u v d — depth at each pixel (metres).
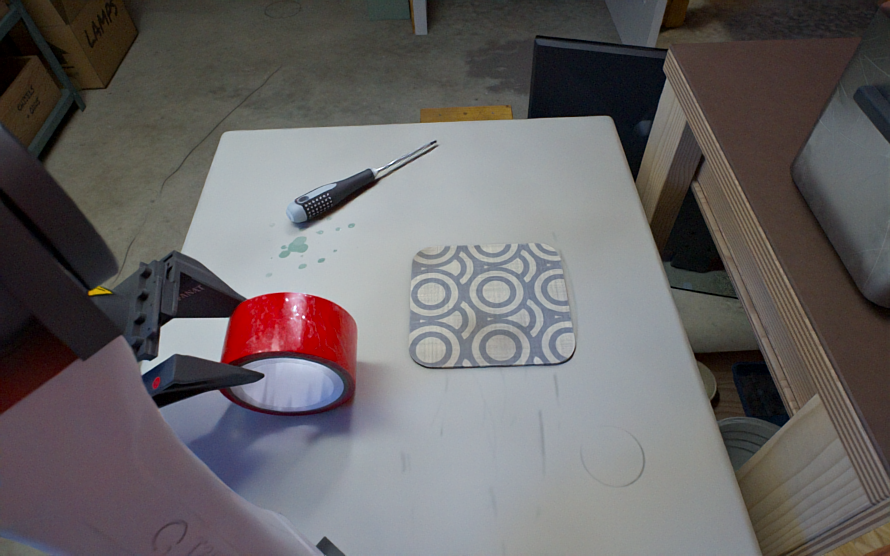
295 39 2.355
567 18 2.434
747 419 0.951
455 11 2.484
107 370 0.165
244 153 0.748
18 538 0.165
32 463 0.158
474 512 0.464
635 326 0.573
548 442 0.499
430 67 2.212
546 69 1.212
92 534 0.181
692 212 1.394
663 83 1.176
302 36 2.369
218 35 2.383
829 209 0.486
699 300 1.506
